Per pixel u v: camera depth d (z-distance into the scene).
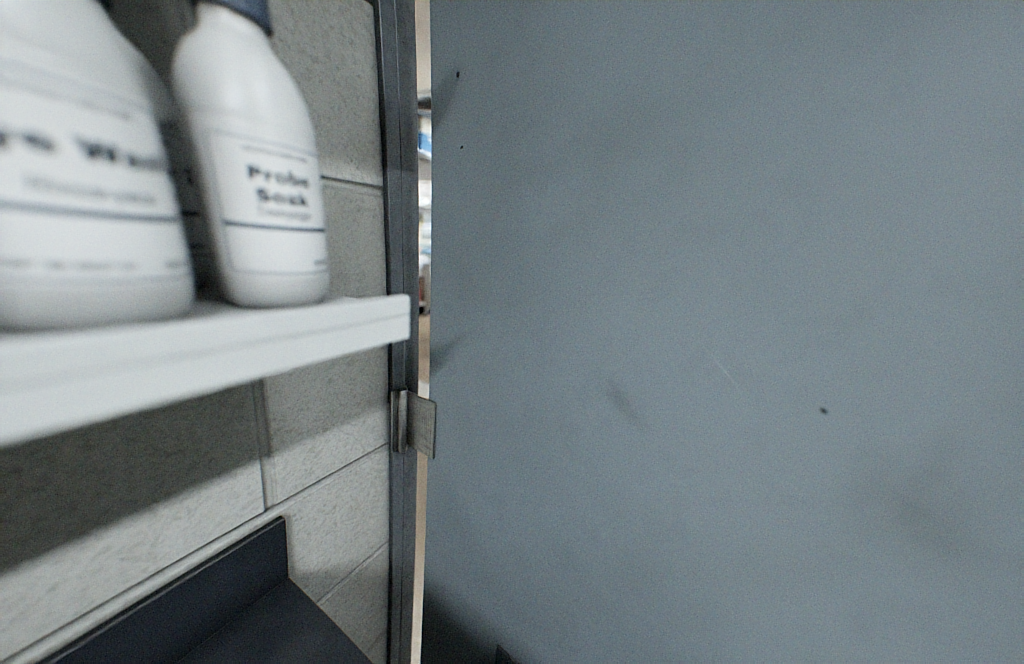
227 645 0.437
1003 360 0.254
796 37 0.274
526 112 0.394
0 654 0.336
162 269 0.204
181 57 0.222
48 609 0.347
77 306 0.185
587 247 0.384
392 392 0.584
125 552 0.373
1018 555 0.270
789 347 0.306
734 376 0.331
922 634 0.304
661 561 0.407
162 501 0.384
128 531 0.370
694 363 0.347
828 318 0.290
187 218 0.282
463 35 0.420
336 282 0.479
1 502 0.311
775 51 0.281
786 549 0.338
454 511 0.597
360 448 0.574
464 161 0.451
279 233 0.247
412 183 0.534
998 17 0.235
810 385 0.304
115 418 0.342
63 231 0.177
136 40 0.312
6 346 0.140
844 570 0.319
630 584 0.435
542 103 0.382
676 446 0.372
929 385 0.271
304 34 0.400
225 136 0.225
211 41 0.222
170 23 0.324
